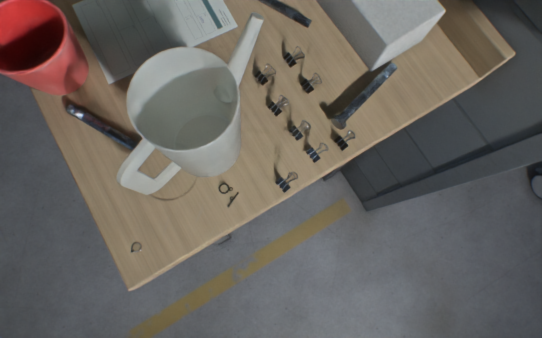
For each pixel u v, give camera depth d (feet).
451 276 4.386
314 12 1.827
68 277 4.251
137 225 1.547
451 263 4.423
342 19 1.716
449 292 4.340
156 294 4.235
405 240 4.473
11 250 4.305
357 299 4.289
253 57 1.756
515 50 1.582
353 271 4.365
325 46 1.782
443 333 4.227
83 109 1.666
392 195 3.560
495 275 4.404
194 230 1.549
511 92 1.713
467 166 2.280
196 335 4.142
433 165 2.642
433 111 2.315
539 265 4.449
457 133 2.217
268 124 1.675
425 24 1.565
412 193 3.152
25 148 4.609
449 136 2.301
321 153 1.649
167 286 4.260
